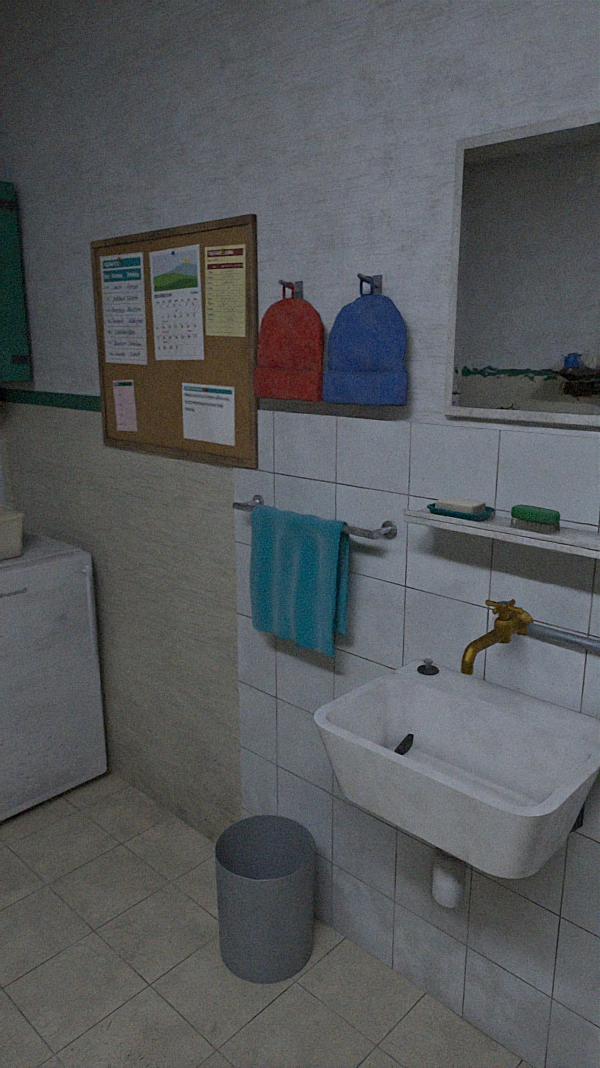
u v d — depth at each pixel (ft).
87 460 7.953
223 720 7.101
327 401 5.244
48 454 8.515
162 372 6.705
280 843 6.479
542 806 3.568
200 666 7.202
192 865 7.270
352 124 4.900
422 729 4.829
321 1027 5.546
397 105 4.648
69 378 7.904
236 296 5.871
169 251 6.332
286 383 5.470
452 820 3.829
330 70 4.942
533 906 4.990
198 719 7.389
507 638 4.461
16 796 7.799
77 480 8.173
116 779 8.708
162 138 6.208
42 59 7.192
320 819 6.335
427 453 4.921
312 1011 5.679
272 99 5.326
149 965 6.101
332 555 5.286
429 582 5.099
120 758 8.639
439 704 4.754
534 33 4.004
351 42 4.793
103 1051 5.360
